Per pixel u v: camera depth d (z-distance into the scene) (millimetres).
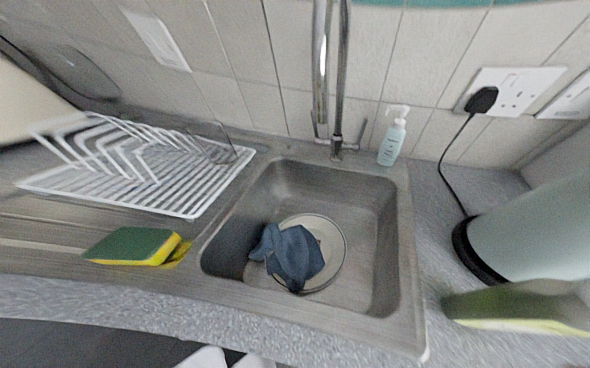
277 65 455
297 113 542
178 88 574
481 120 457
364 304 444
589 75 374
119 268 315
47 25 543
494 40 356
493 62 377
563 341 289
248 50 447
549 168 472
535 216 255
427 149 544
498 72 380
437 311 296
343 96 398
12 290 300
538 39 351
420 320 283
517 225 273
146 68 552
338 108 416
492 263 311
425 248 367
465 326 287
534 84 388
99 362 924
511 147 496
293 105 525
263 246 478
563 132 454
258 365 779
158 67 540
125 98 657
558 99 402
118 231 326
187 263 322
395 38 374
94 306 285
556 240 242
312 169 543
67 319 277
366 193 572
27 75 481
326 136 583
